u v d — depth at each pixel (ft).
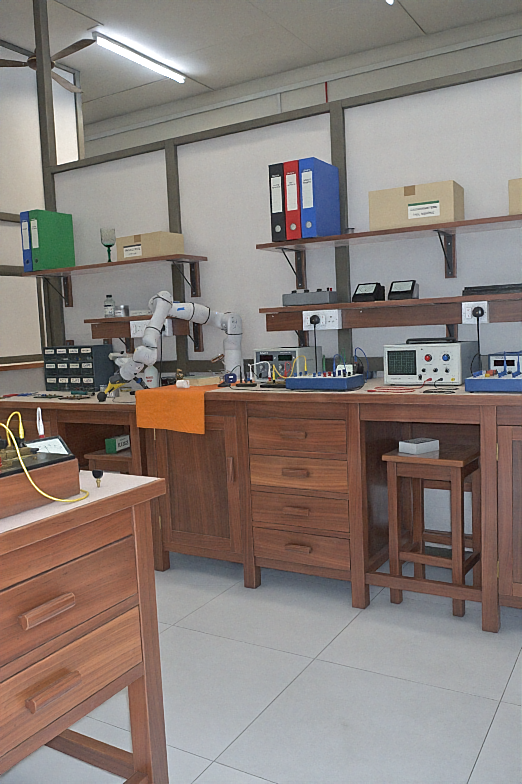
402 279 10.156
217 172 11.615
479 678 6.750
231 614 8.571
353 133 10.296
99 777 5.494
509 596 7.612
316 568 8.864
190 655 7.531
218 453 9.464
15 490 3.925
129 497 4.420
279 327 10.467
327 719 6.178
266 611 8.613
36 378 19.412
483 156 9.369
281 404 8.844
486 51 18.340
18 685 3.757
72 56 19.457
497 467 7.532
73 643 4.119
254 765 5.567
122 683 4.504
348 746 5.762
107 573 4.373
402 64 19.550
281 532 9.042
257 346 11.583
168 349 12.576
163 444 9.927
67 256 13.209
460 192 9.228
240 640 7.842
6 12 16.551
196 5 16.732
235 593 9.246
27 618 3.707
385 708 6.309
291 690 6.707
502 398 7.305
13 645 3.727
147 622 4.714
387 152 10.059
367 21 18.072
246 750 5.774
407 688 6.637
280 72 21.523
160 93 22.930
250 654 7.493
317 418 8.597
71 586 4.101
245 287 11.578
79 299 13.601
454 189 8.901
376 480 9.186
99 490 4.447
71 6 16.439
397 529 8.529
